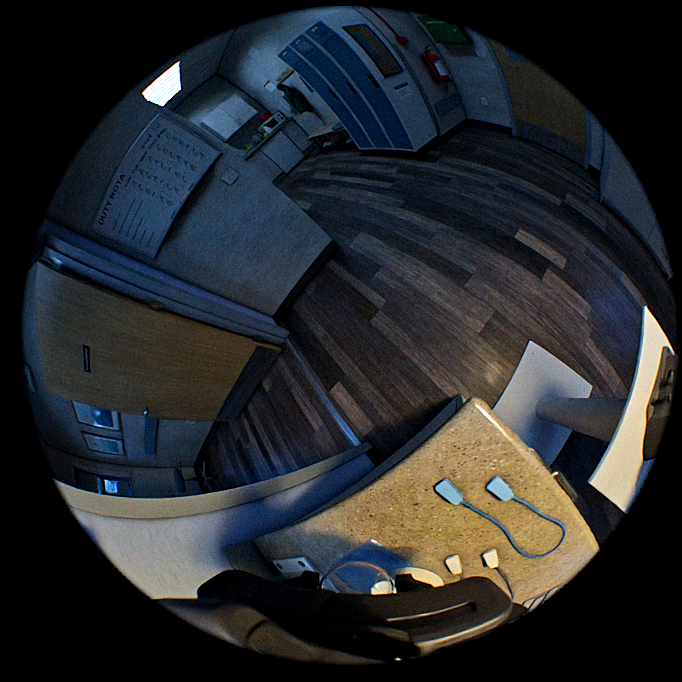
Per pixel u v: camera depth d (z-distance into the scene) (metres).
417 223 1.321
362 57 0.429
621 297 0.399
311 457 1.292
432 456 0.191
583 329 0.602
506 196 0.974
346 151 2.226
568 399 0.424
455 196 1.200
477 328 0.971
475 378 0.918
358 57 0.434
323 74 0.719
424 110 1.007
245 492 0.412
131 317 0.692
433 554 0.139
